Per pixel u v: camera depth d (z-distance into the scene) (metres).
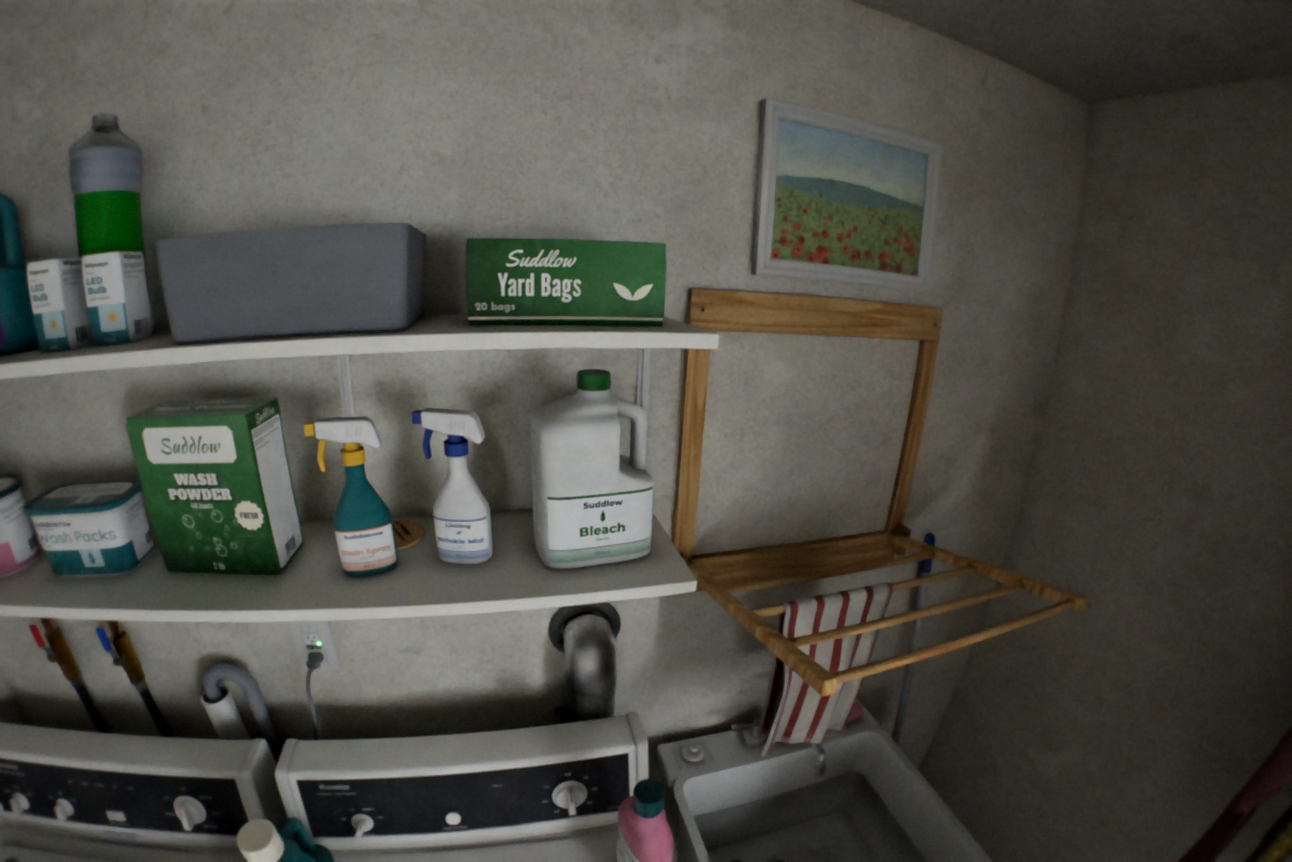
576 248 0.611
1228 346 0.712
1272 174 0.574
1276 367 0.623
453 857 0.799
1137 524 0.924
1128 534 0.946
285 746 0.788
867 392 1.008
